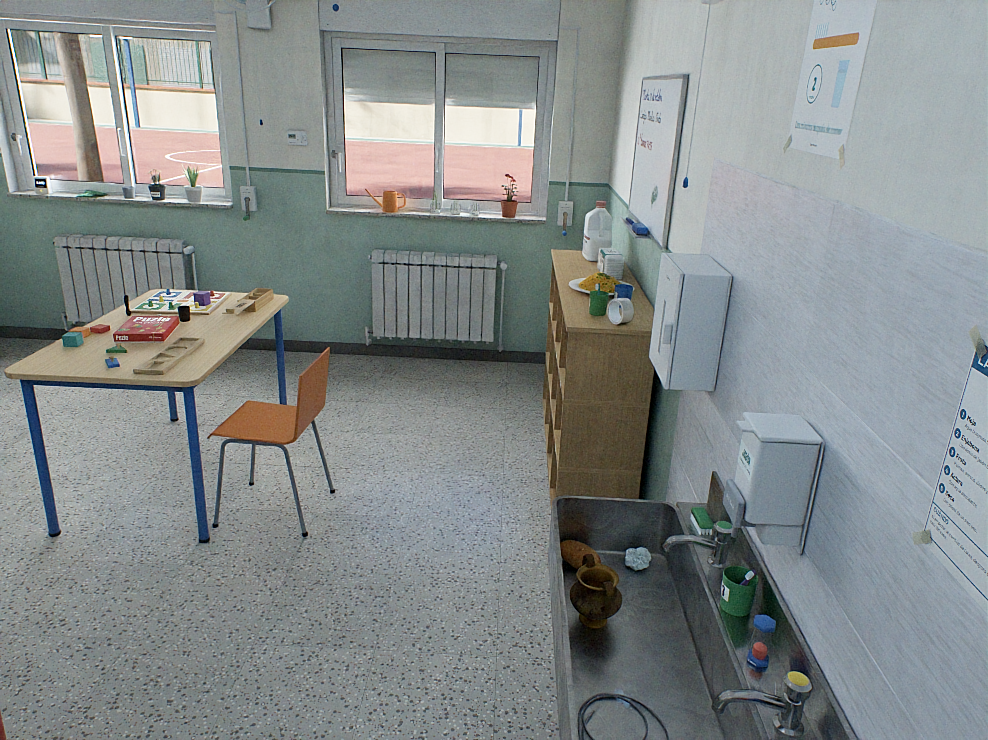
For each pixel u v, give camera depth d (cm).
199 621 256.1
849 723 123.7
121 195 487.2
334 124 467.0
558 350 331.8
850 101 133.8
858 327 126.1
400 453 375.8
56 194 480.4
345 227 479.6
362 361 496.9
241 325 332.3
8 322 510.3
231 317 342.6
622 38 435.1
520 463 370.8
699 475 220.2
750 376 179.1
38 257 493.8
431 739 213.9
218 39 443.7
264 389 446.0
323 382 313.1
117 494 330.2
